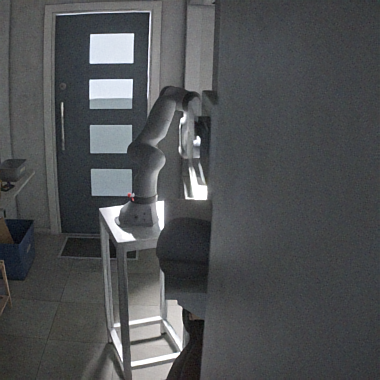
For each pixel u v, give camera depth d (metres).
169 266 1.103
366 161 0.112
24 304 2.966
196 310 1.044
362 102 0.114
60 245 3.882
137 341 2.685
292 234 0.182
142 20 3.470
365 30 0.107
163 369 2.441
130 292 3.230
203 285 1.057
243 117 0.298
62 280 3.327
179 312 3.014
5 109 3.539
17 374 2.262
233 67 0.338
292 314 0.176
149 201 2.143
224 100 0.389
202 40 3.344
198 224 1.126
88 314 2.929
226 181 0.374
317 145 0.153
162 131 2.067
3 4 3.141
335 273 0.132
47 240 3.959
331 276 0.136
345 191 0.127
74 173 3.906
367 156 0.112
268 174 0.227
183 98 2.075
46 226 4.049
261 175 0.243
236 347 0.301
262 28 0.234
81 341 2.640
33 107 3.656
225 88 0.382
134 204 2.148
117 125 3.793
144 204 2.142
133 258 3.723
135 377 2.359
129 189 4.000
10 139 3.731
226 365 0.342
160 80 3.638
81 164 3.881
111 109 3.729
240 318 0.292
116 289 3.260
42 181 3.894
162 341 2.698
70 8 3.358
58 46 3.505
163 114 2.046
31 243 3.493
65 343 2.603
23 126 3.709
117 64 3.592
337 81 0.131
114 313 2.965
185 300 1.032
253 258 0.259
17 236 3.591
